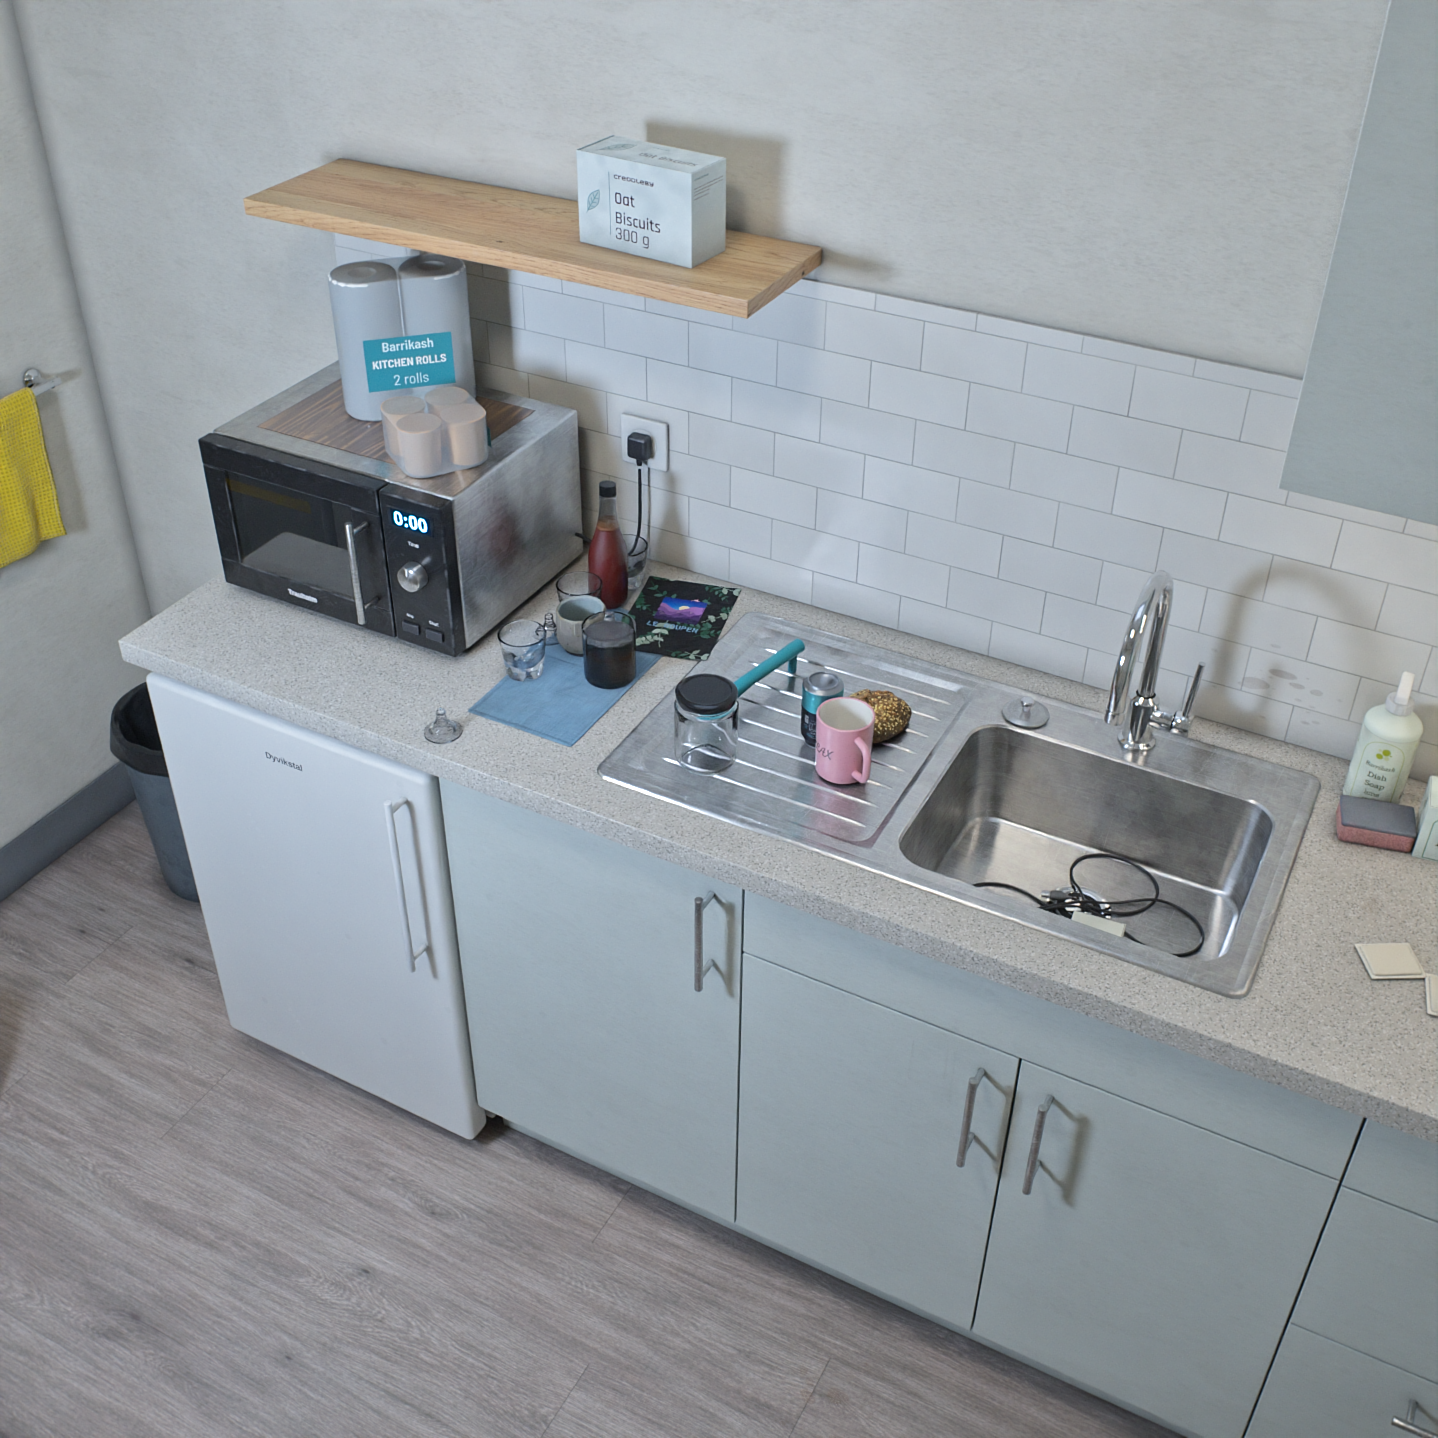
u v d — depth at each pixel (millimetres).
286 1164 2747
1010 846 2308
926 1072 2108
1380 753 2066
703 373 2411
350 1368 2434
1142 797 2223
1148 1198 2027
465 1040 2605
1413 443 1640
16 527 2966
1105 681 2347
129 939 3195
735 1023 2249
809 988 2134
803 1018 2172
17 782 3237
